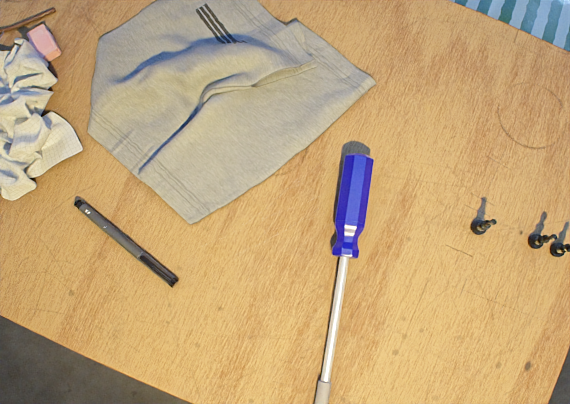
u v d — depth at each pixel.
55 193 0.524
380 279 0.506
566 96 0.537
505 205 0.517
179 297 0.505
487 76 0.541
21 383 1.261
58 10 0.561
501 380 0.488
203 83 0.525
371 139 0.530
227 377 0.492
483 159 0.525
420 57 0.545
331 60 0.542
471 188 0.520
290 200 0.520
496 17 0.552
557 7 0.555
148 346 0.497
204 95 0.513
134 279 0.508
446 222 0.515
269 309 0.502
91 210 0.511
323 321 0.500
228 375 0.492
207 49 0.516
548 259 0.507
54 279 0.509
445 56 0.545
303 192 0.521
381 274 0.507
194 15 0.553
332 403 0.486
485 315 0.499
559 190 0.519
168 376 0.492
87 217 0.512
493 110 0.534
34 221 0.519
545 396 0.484
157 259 0.511
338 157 0.527
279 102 0.535
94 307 0.504
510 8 0.554
